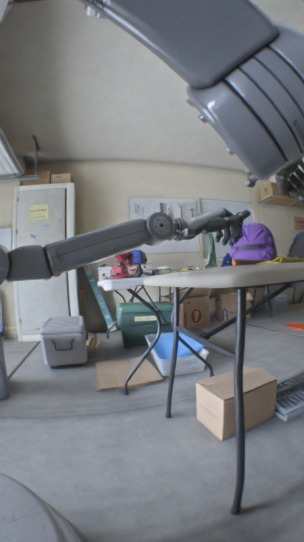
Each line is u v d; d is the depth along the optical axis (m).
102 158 3.679
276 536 0.327
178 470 0.708
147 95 2.251
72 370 1.872
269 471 0.611
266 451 0.729
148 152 3.618
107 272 2.567
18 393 1.358
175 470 0.709
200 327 3.294
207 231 0.663
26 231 2.945
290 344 2.046
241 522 0.416
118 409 1.227
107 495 0.580
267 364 1.671
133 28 0.118
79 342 1.937
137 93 2.205
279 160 0.158
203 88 0.142
